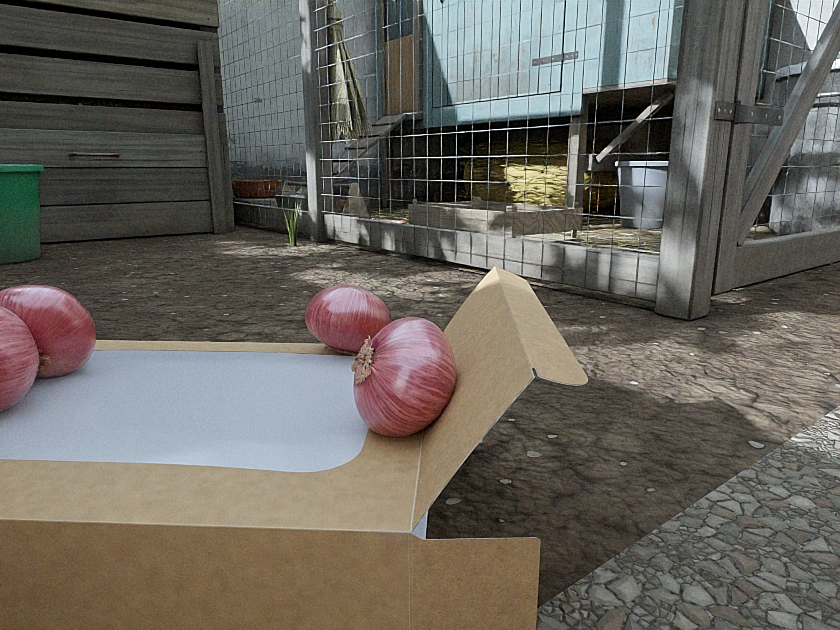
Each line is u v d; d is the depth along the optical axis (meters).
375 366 0.299
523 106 2.337
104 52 1.741
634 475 0.434
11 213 1.357
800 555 0.345
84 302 0.989
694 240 0.838
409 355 0.292
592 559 0.342
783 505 0.396
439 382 0.292
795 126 0.979
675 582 0.323
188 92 1.903
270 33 2.767
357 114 1.654
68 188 1.734
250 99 2.766
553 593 0.314
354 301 0.425
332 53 1.680
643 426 0.516
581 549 0.350
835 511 0.389
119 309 0.940
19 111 1.643
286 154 2.924
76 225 1.765
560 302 0.989
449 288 1.102
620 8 1.946
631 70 1.947
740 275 0.950
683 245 0.852
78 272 1.270
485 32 2.442
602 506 0.395
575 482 0.425
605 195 2.559
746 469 0.443
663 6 1.830
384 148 3.174
